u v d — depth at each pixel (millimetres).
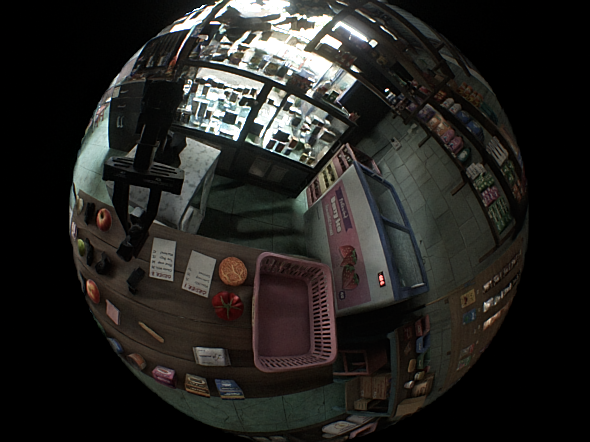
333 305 524
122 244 159
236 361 362
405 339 770
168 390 332
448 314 803
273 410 652
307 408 755
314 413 720
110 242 298
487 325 332
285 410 685
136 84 539
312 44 757
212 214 1421
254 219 1632
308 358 436
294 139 1645
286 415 640
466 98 663
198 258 487
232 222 1491
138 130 134
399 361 656
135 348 178
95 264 209
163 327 302
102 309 149
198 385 197
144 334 242
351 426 434
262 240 1559
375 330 1279
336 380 987
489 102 429
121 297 250
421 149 1400
